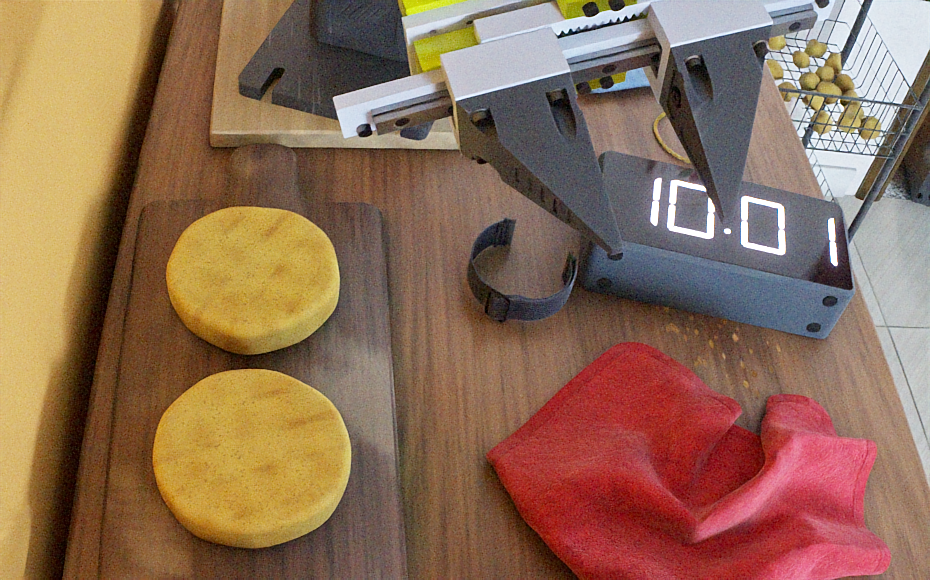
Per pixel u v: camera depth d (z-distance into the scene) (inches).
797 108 58.29
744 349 22.66
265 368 19.87
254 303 19.86
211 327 19.50
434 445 19.99
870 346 23.25
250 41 26.70
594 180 13.89
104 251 23.35
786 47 68.87
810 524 18.92
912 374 69.00
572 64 14.67
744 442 20.82
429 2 14.26
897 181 83.36
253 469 17.46
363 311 21.14
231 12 27.49
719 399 20.72
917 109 56.12
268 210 21.52
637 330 22.61
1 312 15.29
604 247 14.01
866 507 20.22
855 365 22.79
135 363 19.50
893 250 77.39
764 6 14.18
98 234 22.58
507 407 20.81
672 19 14.14
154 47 28.40
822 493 19.85
